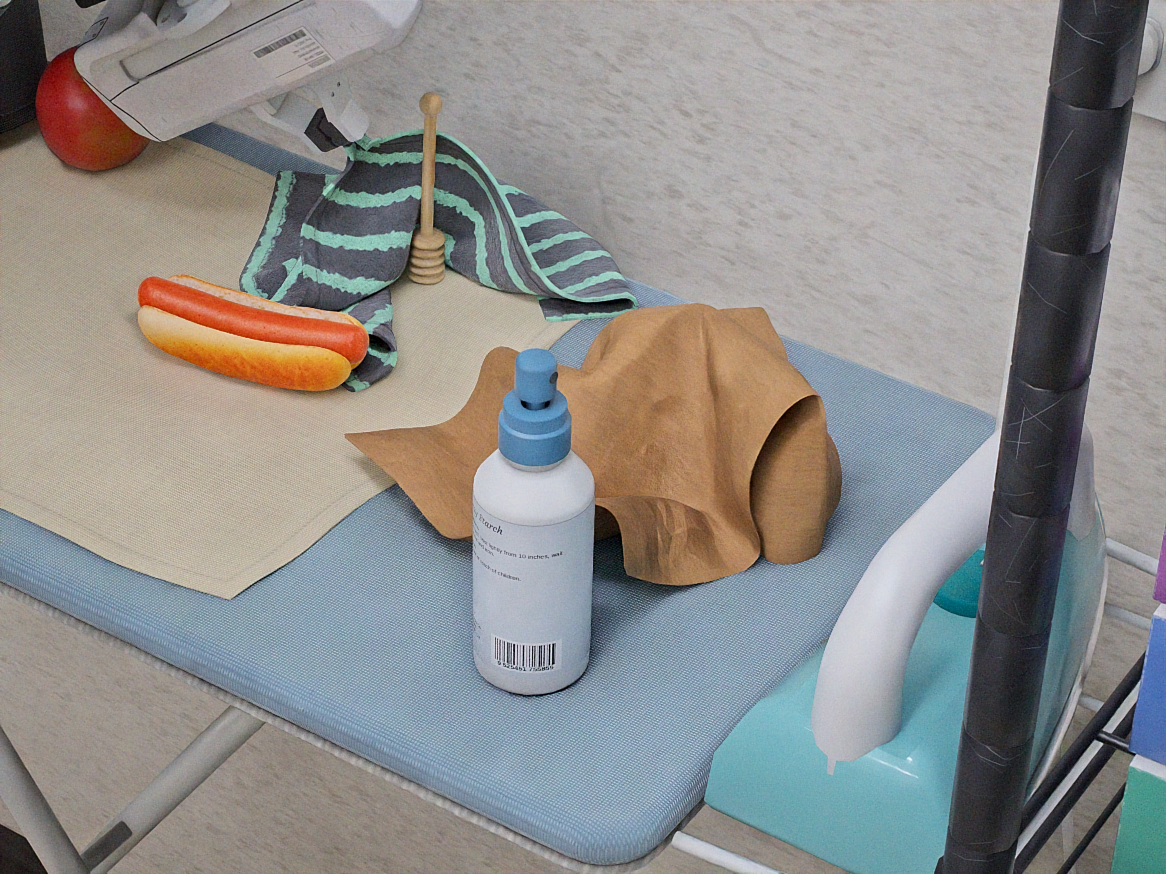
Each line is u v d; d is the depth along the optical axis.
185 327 1.420
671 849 1.818
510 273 1.486
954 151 1.424
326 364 1.394
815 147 1.473
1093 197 0.837
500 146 1.599
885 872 1.153
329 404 1.418
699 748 1.217
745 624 1.286
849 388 1.442
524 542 1.189
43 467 1.370
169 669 1.288
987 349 1.474
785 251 1.519
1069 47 0.812
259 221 1.559
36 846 1.720
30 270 1.513
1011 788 0.978
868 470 1.384
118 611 1.287
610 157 1.556
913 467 1.387
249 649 1.263
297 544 1.325
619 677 1.254
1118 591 1.504
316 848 2.044
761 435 1.285
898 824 1.136
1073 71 0.814
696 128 1.512
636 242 1.577
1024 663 0.943
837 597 1.303
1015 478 0.901
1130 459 1.456
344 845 2.022
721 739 1.224
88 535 1.325
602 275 1.502
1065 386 0.877
